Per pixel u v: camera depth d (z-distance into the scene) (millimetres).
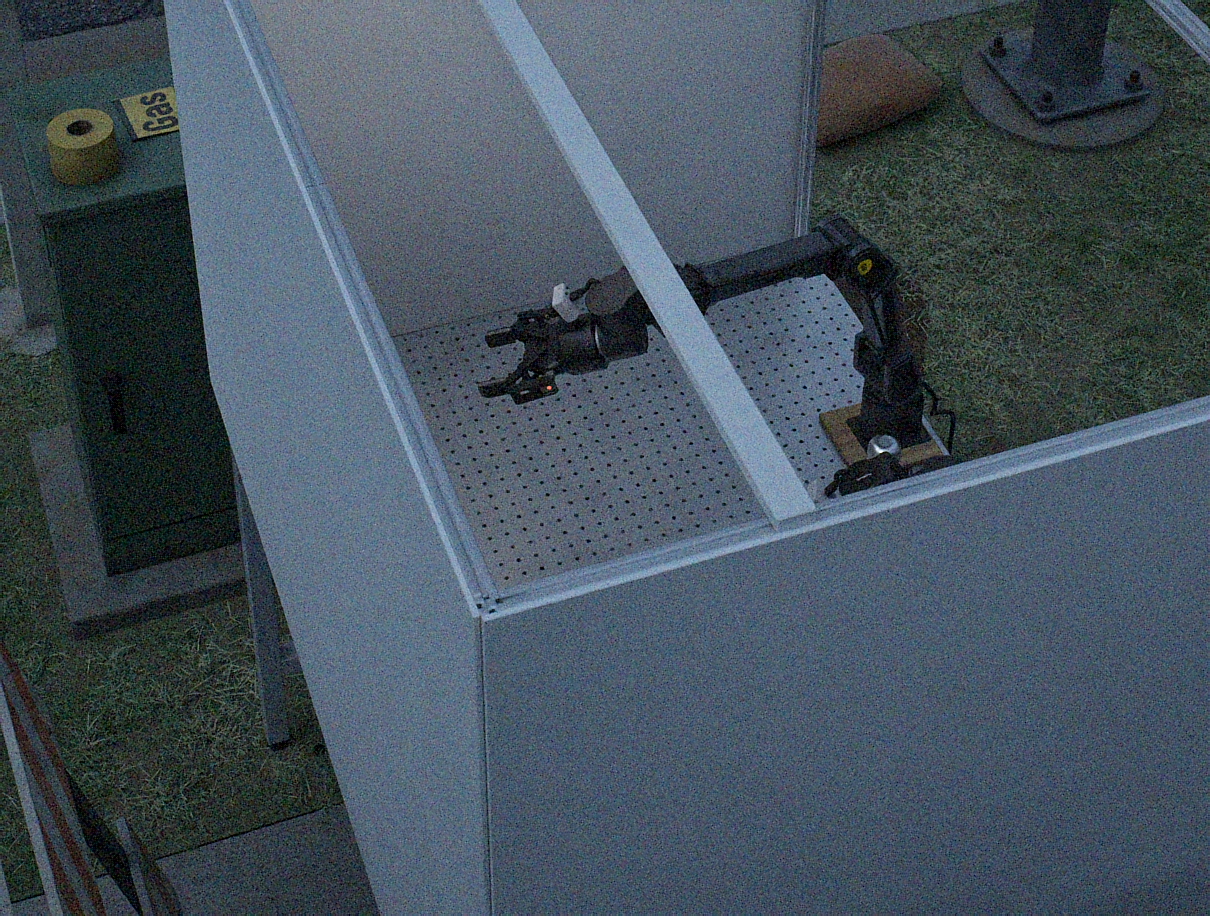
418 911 2367
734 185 3593
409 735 2193
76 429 4131
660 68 3411
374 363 1994
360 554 2275
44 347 4678
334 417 2266
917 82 5321
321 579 2610
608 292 2863
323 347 2247
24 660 4014
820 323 3545
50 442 4392
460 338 3511
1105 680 2104
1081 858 2260
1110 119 5303
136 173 3708
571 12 3295
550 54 3323
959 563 1930
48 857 2544
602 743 1892
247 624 4090
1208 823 2311
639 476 3273
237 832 3718
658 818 1976
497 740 1841
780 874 2089
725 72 3460
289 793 3788
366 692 2428
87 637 4062
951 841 2160
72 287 3733
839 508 1862
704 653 1875
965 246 4965
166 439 3983
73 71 5492
